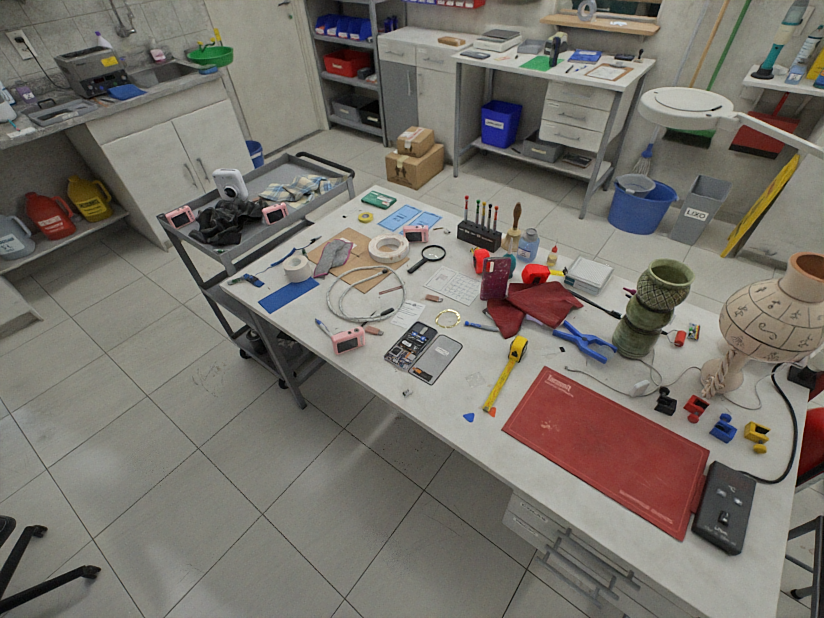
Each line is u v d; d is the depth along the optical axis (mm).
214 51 2802
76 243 2759
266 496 1605
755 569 703
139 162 2352
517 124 3079
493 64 2489
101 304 2409
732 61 2223
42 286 2544
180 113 2427
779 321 725
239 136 2758
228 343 2159
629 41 2447
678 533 743
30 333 2266
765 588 684
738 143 2382
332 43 3653
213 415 1864
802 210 2114
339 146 3747
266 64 3326
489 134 3120
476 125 3334
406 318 1140
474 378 995
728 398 927
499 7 2771
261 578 1414
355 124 3780
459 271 1270
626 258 2507
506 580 1382
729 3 2097
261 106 3447
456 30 3046
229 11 2945
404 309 1164
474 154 3516
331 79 3596
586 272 1198
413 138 3042
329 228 1458
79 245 2778
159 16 2578
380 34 3219
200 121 2519
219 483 1648
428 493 1590
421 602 1349
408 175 3105
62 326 2295
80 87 2155
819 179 1999
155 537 1519
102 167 2413
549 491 806
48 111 2072
